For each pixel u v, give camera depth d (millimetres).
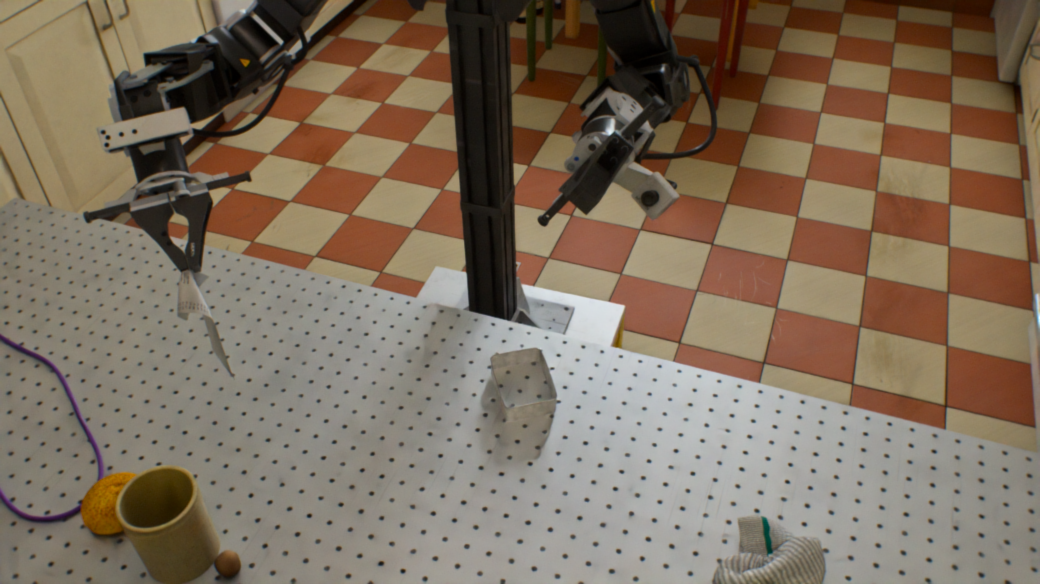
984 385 2038
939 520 949
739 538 940
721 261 2390
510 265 1368
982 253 2390
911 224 2491
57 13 2161
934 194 2594
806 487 986
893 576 902
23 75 2113
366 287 1256
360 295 1244
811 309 2243
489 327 1189
